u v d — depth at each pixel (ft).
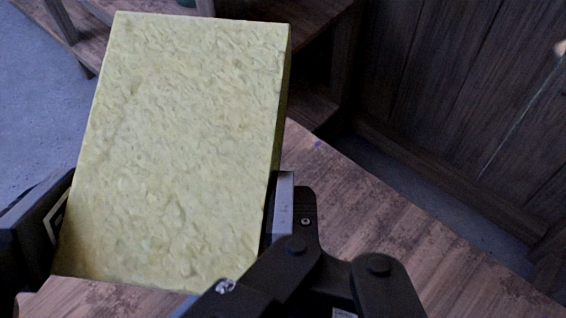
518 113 3.139
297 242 0.327
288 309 0.286
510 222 3.725
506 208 3.725
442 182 4.022
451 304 1.159
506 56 2.915
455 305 1.157
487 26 2.871
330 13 3.063
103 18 3.307
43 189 0.419
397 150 4.187
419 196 4.133
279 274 0.303
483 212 3.889
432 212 4.035
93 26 4.846
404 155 4.161
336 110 4.117
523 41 2.766
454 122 3.634
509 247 3.828
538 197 3.521
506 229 3.820
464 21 2.965
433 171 4.010
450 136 3.774
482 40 2.963
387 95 4.002
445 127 3.746
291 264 0.312
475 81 3.220
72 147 4.547
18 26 5.672
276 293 0.286
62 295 1.195
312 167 1.412
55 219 0.419
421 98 3.722
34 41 5.499
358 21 3.368
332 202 1.339
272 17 3.052
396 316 0.267
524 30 2.715
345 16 3.290
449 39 3.143
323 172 1.401
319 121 4.015
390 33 3.495
